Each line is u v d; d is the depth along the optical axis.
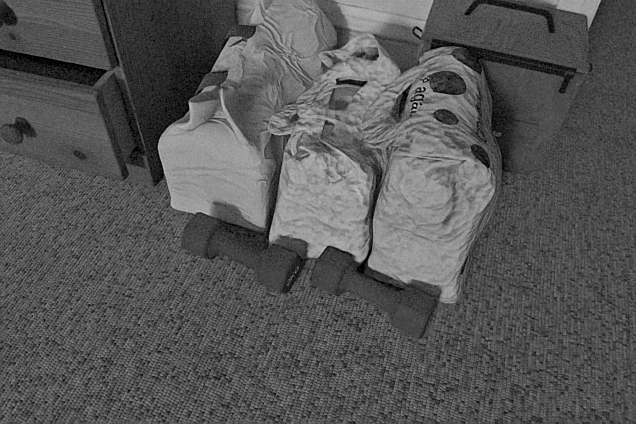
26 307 0.841
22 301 0.848
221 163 0.859
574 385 0.790
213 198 0.938
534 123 0.969
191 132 0.839
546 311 0.870
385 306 0.820
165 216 0.969
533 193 1.038
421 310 0.787
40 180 1.014
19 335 0.810
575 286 0.904
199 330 0.827
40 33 0.790
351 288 0.838
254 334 0.826
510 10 0.972
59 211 0.968
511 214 1.002
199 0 1.018
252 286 0.880
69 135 0.863
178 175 0.919
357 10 1.135
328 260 0.838
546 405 0.770
